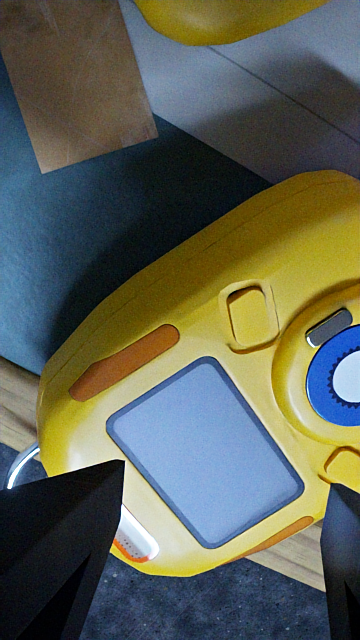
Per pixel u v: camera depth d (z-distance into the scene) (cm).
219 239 17.0
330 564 13.0
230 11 13.9
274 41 17.5
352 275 16.1
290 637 153.4
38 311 19.2
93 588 12.6
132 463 16.9
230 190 18.7
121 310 17.0
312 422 16.7
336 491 13.1
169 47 17.3
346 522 12.3
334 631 12.2
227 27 14.0
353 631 11.3
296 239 15.8
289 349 16.1
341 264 16.0
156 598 145.3
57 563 10.5
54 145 17.7
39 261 18.8
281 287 16.0
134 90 17.5
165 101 17.7
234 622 149.9
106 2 16.7
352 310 15.9
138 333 16.1
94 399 16.2
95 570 12.6
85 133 17.7
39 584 9.8
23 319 19.3
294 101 18.0
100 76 17.3
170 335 16.0
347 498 12.7
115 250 18.9
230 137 18.2
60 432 16.4
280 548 22.7
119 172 18.2
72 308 19.3
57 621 11.2
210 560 18.1
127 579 142.8
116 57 17.1
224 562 18.2
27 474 132.1
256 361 16.5
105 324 17.0
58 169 18.0
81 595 11.9
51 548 10.1
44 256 18.7
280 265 15.8
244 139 18.2
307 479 17.7
